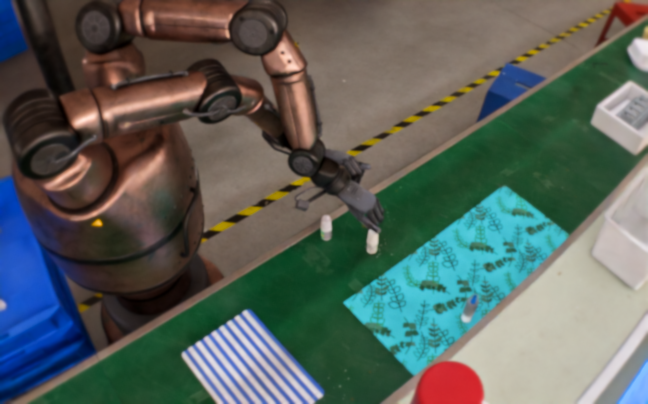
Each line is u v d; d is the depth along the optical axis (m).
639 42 1.858
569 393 0.664
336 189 1.116
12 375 1.225
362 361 1.065
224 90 0.905
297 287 1.194
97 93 0.777
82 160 0.805
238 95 0.942
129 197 0.913
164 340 1.093
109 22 0.935
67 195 0.818
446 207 1.357
